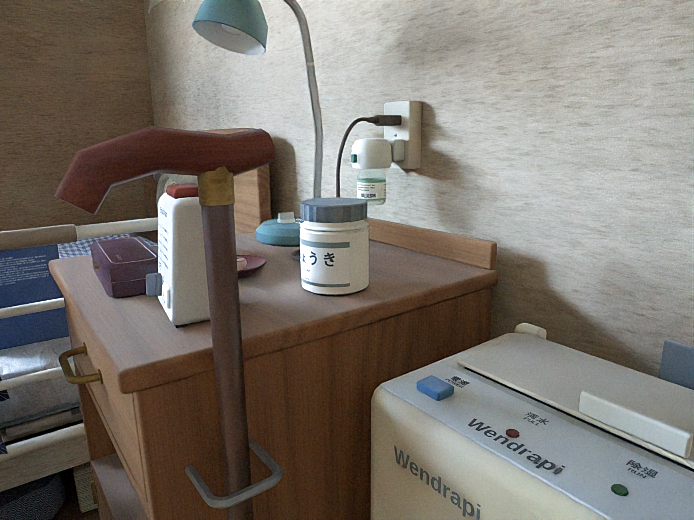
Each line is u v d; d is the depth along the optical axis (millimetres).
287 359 431
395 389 377
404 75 725
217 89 1262
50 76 1524
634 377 378
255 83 1095
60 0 1502
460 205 677
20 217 1545
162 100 1627
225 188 324
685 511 247
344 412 484
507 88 591
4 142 1483
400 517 379
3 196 1507
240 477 374
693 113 440
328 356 459
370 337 487
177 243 403
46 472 853
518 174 597
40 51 1496
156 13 1557
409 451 359
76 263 645
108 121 1649
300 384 445
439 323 547
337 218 481
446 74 663
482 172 639
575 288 559
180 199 404
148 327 423
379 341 496
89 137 1623
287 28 959
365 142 676
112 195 1699
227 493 379
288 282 551
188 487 395
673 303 478
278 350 425
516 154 595
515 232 613
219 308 340
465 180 664
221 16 619
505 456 295
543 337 494
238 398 360
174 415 376
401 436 364
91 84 1598
